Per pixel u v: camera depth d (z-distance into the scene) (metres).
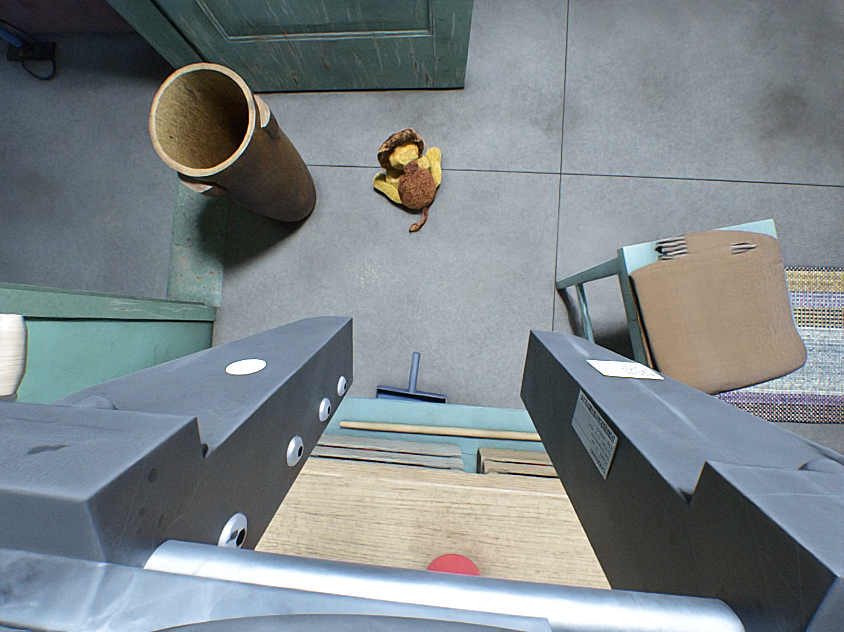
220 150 0.870
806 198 1.003
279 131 0.783
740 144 1.020
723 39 1.031
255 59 0.971
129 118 1.150
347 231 1.090
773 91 1.018
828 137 1.004
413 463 0.752
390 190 1.031
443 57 0.947
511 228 1.057
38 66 1.179
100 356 0.739
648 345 0.615
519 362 1.045
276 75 1.034
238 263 1.111
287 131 1.113
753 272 0.581
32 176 1.169
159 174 1.137
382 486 0.285
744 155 1.018
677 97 1.036
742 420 0.057
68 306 0.657
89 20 1.120
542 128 1.060
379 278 1.080
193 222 1.112
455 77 1.023
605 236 1.039
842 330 0.987
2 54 1.190
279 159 0.782
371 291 1.080
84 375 0.706
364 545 0.285
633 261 0.625
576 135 1.052
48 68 1.176
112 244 1.142
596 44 1.056
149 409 0.051
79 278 1.146
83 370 0.704
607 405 0.059
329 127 1.104
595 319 1.034
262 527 0.057
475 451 0.879
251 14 0.829
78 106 1.164
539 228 1.052
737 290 0.584
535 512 0.276
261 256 1.107
